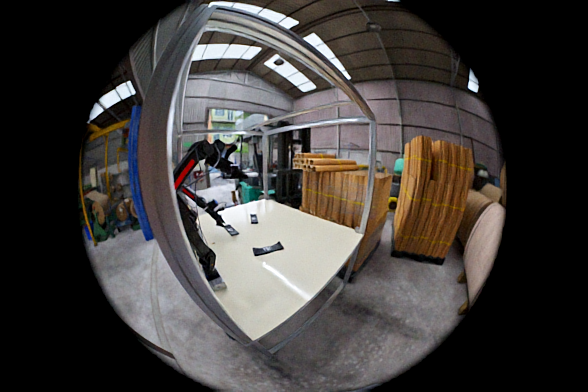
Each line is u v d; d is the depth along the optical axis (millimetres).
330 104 659
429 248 1098
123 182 2401
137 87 464
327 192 1547
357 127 6018
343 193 1397
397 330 425
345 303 970
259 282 525
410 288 853
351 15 1233
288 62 4846
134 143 1068
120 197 2209
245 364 300
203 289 137
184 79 219
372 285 1121
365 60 3433
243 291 460
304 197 1858
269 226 1075
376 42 2133
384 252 1654
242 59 4238
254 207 1480
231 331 173
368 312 784
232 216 1227
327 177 1505
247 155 14456
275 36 154
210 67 3846
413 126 3913
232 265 615
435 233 1046
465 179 649
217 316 159
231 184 6743
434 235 1058
